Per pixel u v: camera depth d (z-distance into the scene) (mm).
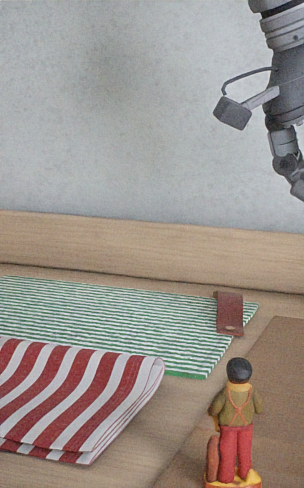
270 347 772
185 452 561
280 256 957
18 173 1102
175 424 613
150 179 1034
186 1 969
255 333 823
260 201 987
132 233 1020
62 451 563
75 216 1050
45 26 1042
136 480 530
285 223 982
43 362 684
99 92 1034
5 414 604
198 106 991
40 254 1075
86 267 1054
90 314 869
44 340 786
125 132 1033
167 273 1014
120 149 1040
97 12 1013
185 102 996
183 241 997
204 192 1011
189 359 739
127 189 1048
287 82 648
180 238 998
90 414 607
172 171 1021
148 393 652
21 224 1076
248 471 505
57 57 1045
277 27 648
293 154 709
